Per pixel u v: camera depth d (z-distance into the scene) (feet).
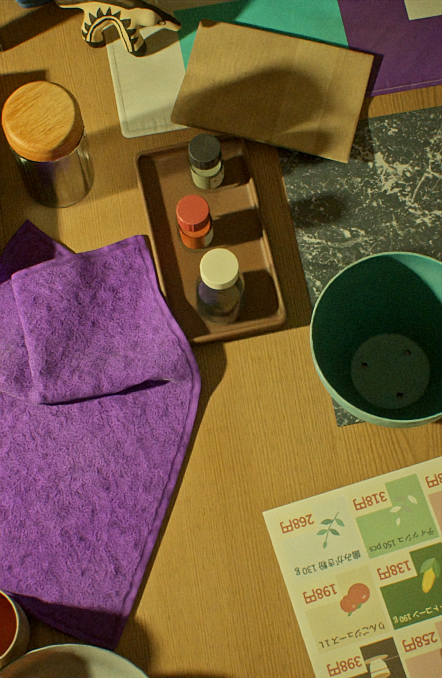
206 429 4.678
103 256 4.881
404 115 5.055
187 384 4.701
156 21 4.997
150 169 4.985
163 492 4.596
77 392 4.665
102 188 4.985
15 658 4.212
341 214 4.928
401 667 4.401
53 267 4.822
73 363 4.707
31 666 4.268
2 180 5.003
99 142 5.047
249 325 4.776
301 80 5.085
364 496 4.587
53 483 4.612
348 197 4.950
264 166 5.002
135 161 4.953
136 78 5.124
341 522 4.560
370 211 4.930
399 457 4.633
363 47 5.149
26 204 4.970
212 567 4.522
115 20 5.001
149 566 4.527
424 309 4.658
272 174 4.990
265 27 5.185
